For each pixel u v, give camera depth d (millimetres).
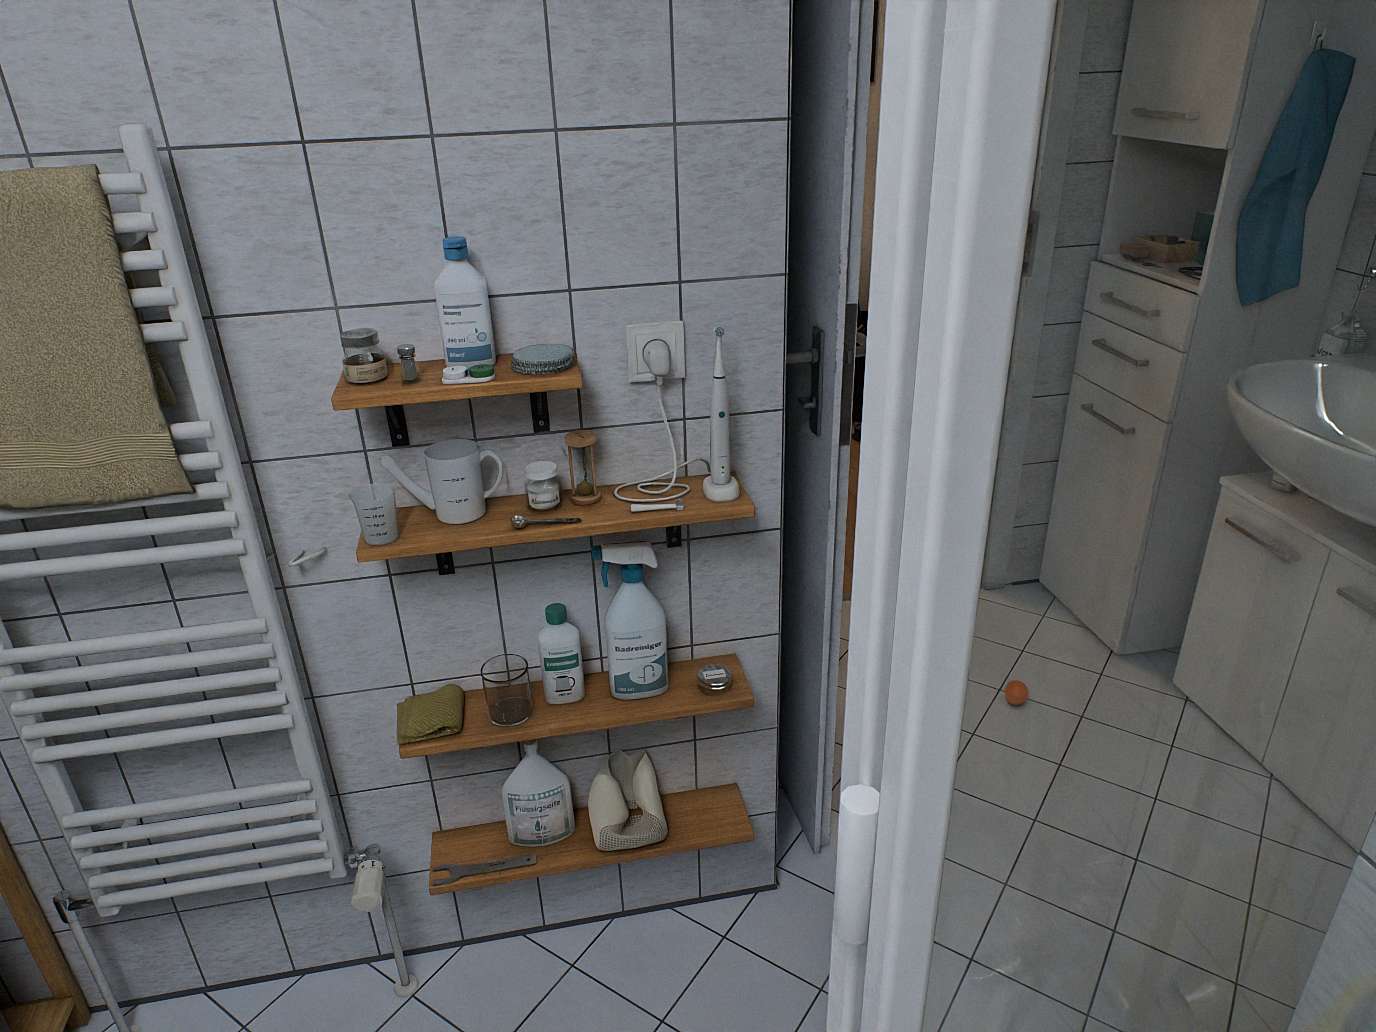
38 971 1612
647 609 1425
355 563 1390
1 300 1051
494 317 1270
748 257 1300
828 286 1441
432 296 1243
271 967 1710
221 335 1214
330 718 1500
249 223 1162
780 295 1333
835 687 1767
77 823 1380
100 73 1065
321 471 1318
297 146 1135
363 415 1295
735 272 1306
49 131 1080
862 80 1294
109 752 1339
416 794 1599
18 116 1068
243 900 1631
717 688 1484
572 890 1769
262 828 1462
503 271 1246
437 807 1622
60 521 1280
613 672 1467
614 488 1396
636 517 1308
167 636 1278
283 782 1432
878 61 3642
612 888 1787
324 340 1241
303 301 1214
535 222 1226
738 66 1190
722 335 1343
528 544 1431
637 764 1630
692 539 1483
